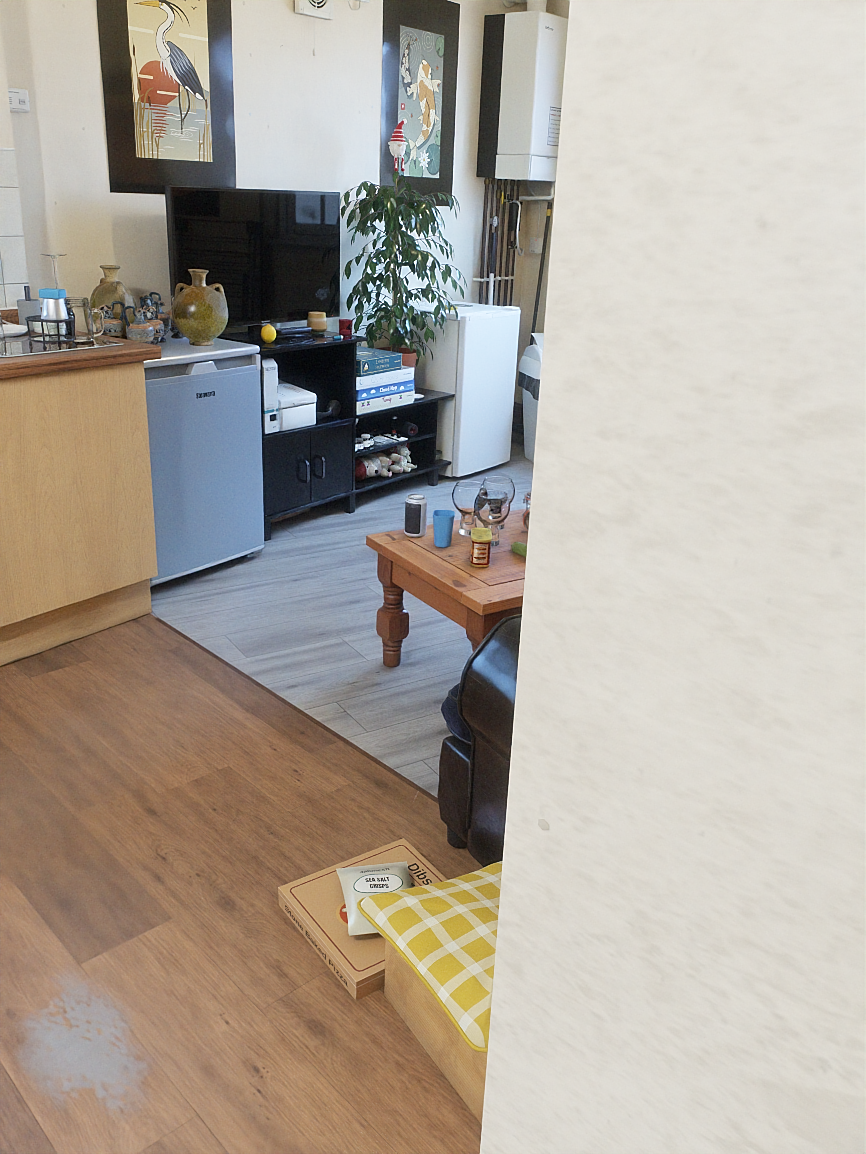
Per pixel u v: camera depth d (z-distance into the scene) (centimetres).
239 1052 168.8
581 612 16.8
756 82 12.8
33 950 189.2
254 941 193.7
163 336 357.7
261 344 396.1
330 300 440.1
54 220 351.2
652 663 16.2
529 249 581.6
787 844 15.4
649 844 17.1
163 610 341.1
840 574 13.8
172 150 381.8
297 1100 160.4
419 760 257.7
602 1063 19.3
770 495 14.1
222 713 276.5
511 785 19.0
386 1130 156.0
